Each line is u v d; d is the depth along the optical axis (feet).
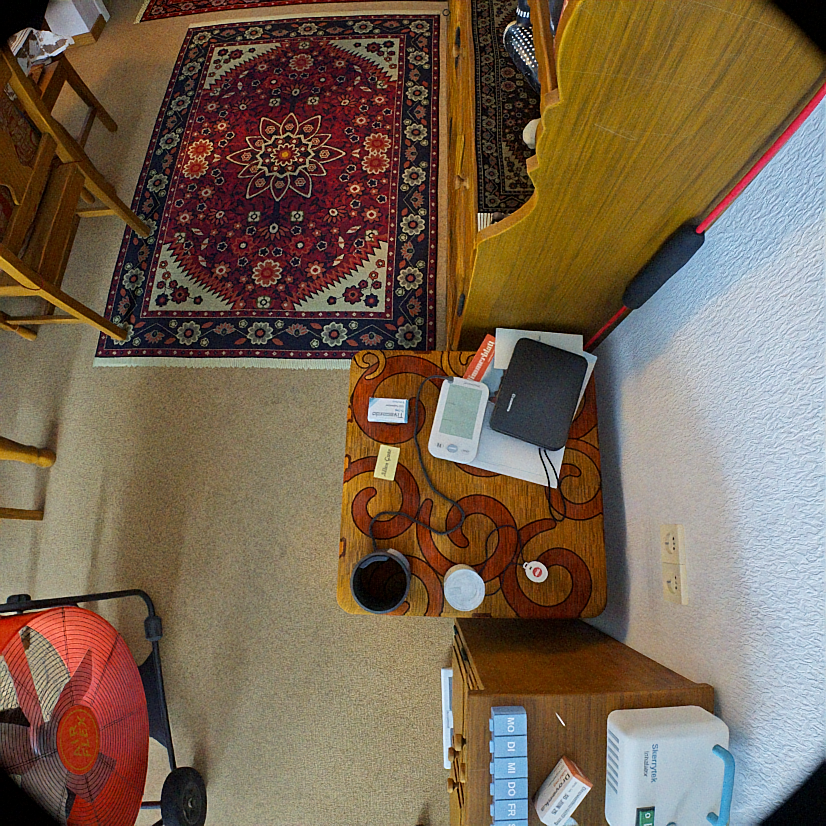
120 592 4.283
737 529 2.162
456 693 3.553
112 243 5.867
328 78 6.460
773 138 1.751
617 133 1.837
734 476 2.209
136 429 5.234
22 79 3.398
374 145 6.118
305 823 4.195
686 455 2.668
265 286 5.626
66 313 5.631
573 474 3.453
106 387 5.369
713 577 2.332
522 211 2.442
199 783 4.183
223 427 5.218
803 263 1.742
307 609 4.726
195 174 6.083
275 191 5.969
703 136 1.801
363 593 3.126
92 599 3.931
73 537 4.940
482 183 2.899
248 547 4.891
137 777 3.807
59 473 5.123
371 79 6.432
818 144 1.583
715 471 2.373
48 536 4.945
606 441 3.906
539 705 2.145
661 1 1.270
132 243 5.839
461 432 3.443
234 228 5.844
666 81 1.568
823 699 1.477
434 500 3.428
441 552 3.337
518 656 2.966
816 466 1.677
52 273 4.350
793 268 1.803
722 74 1.500
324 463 5.095
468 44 3.239
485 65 3.162
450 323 4.804
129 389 5.356
